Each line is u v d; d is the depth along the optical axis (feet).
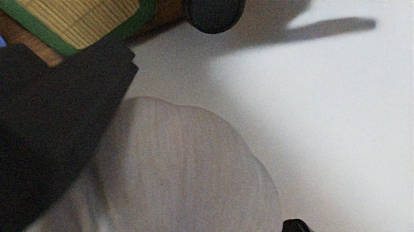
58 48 1.245
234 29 1.192
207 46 1.179
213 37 1.204
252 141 0.832
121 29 1.243
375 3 1.021
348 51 0.924
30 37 1.218
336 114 0.798
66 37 1.219
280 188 0.721
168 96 1.067
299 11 1.130
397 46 0.874
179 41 1.266
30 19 1.133
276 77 0.955
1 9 1.116
